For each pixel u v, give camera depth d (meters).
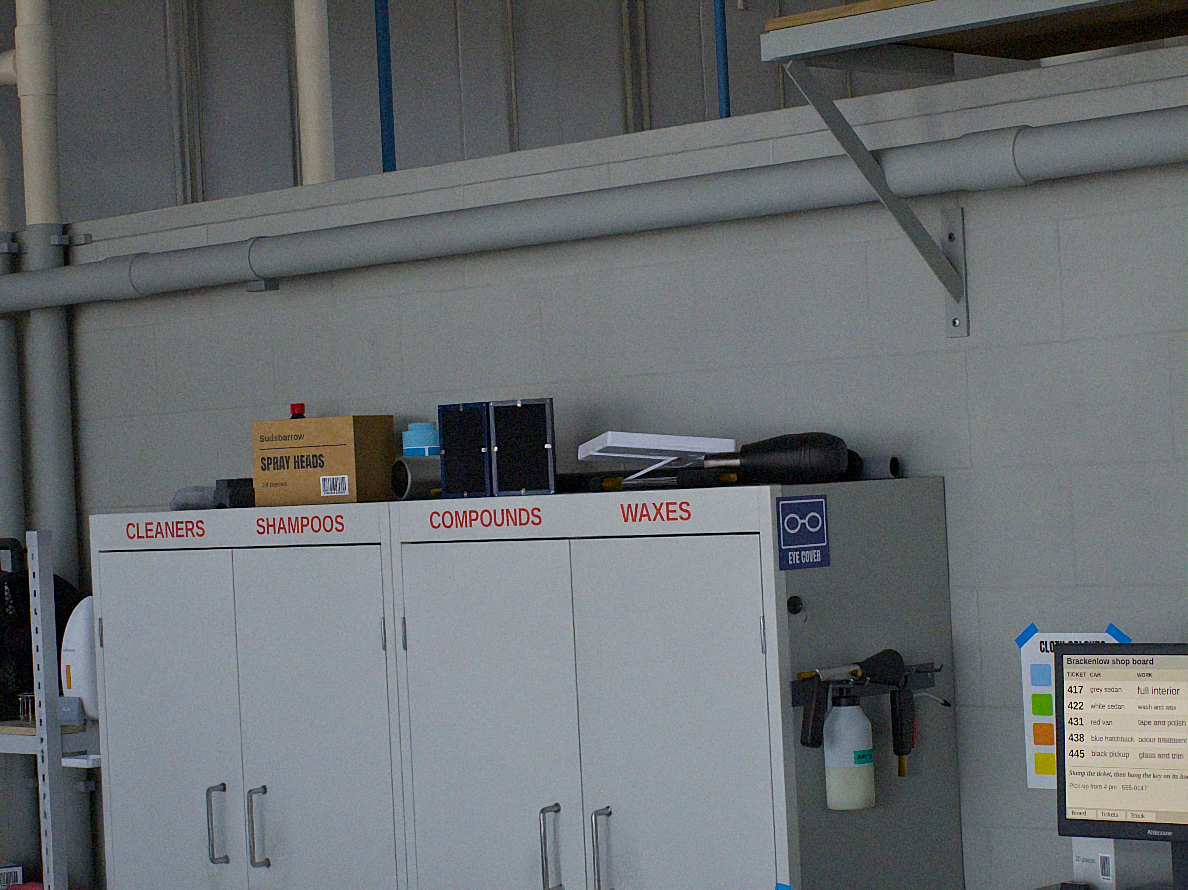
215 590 5.713
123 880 5.947
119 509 6.682
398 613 5.345
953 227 5.007
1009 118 4.930
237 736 5.679
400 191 5.988
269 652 5.604
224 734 5.706
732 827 4.793
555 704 5.070
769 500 4.718
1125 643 4.424
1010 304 4.940
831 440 4.872
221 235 6.397
